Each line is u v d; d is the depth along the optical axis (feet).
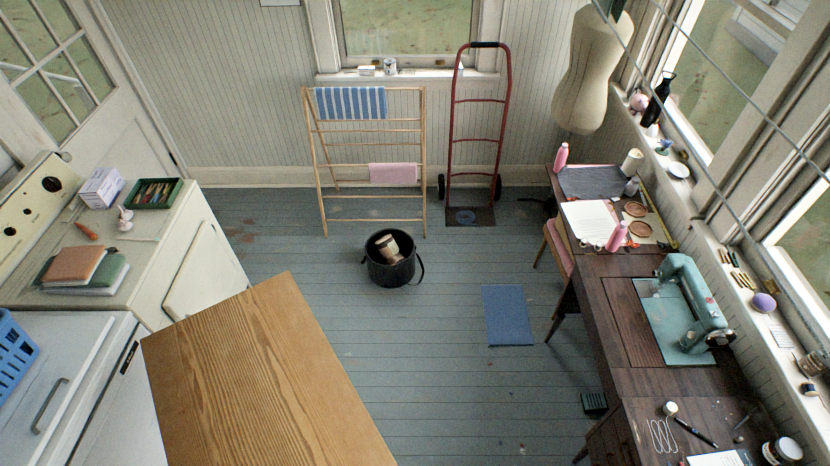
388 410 6.957
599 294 5.562
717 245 5.341
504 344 7.714
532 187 10.621
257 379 4.004
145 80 8.647
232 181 10.619
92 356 4.360
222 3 7.538
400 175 8.612
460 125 9.446
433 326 8.001
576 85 7.358
